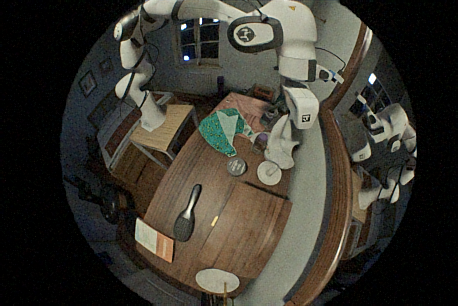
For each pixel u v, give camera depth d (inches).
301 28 2.27
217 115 16.66
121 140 28.11
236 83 64.20
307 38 2.79
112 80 26.74
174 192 12.15
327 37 6.36
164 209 10.53
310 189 9.66
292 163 15.24
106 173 33.30
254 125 19.92
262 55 41.65
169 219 9.93
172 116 22.46
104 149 23.38
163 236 7.82
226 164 15.30
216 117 16.65
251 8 15.79
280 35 3.36
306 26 1.98
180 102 76.45
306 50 3.70
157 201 10.89
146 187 39.08
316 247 3.96
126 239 16.62
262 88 56.17
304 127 7.68
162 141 18.43
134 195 34.58
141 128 19.80
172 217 10.20
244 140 17.85
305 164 13.18
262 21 2.64
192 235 9.38
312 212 7.36
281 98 39.36
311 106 6.07
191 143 16.61
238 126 17.72
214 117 16.62
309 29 2.10
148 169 44.48
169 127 20.52
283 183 14.38
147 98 14.16
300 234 6.92
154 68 11.93
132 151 33.54
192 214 10.59
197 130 18.16
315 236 4.99
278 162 13.78
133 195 34.36
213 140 16.28
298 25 2.16
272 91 56.85
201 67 57.76
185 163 14.67
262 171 14.96
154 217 9.45
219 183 13.72
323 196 7.02
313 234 5.37
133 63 6.10
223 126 16.92
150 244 6.32
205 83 66.31
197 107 73.55
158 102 43.21
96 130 27.81
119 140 27.43
